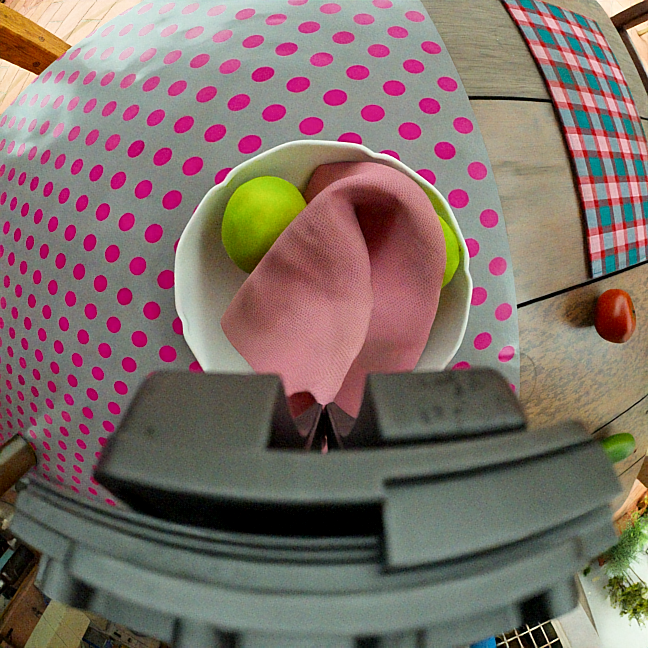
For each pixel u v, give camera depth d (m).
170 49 0.196
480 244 0.249
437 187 0.237
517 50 0.192
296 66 0.208
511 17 0.178
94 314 0.265
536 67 0.196
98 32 0.175
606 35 0.157
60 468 0.329
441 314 0.236
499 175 0.234
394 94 0.215
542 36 0.177
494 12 0.178
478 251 0.251
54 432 0.309
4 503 0.405
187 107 0.216
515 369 0.280
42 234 0.241
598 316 0.244
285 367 0.173
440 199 0.194
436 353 0.234
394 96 0.216
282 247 0.164
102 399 0.291
